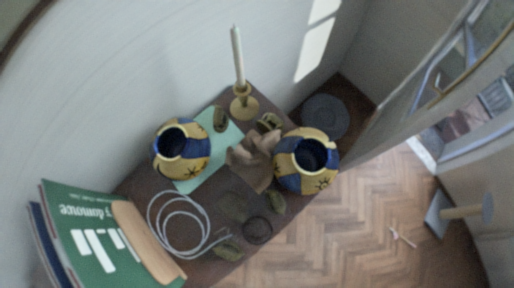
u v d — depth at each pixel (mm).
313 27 740
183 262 454
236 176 539
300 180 423
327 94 1480
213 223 495
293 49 779
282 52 736
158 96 451
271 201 465
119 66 304
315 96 1473
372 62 1289
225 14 402
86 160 379
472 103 1669
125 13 234
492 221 754
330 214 1305
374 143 871
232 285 1125
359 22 1082
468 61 316
